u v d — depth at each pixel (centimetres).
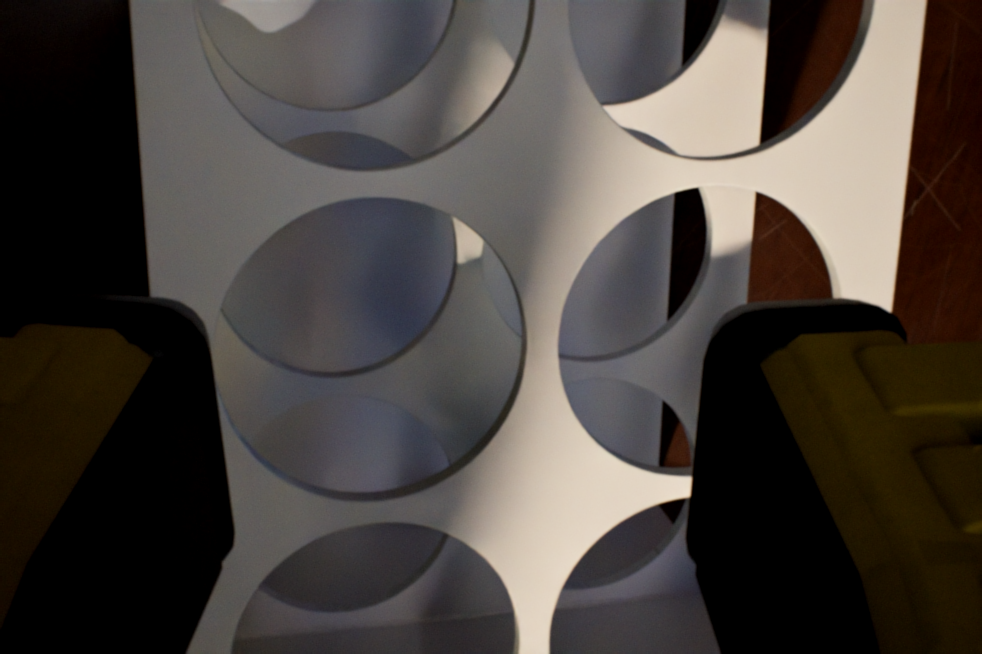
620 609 23.5
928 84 26.7
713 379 8.9
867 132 16.8
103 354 8.6
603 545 25.9
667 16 24.6
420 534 26.2
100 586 7.4
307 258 24.6
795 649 7.2
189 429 8.8
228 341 20.9
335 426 25.8
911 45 16.6
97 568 7.3
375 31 23.6
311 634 22.6
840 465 7.6
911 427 7.8
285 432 25.6
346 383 21.5
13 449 7.7
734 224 22.0
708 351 8.9
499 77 20.4
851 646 6.5
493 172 16.0
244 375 21.1
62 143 23.7
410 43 23.8
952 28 26.4
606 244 25.7
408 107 20.3
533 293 16.6
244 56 23.3
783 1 25.5
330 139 24.0
